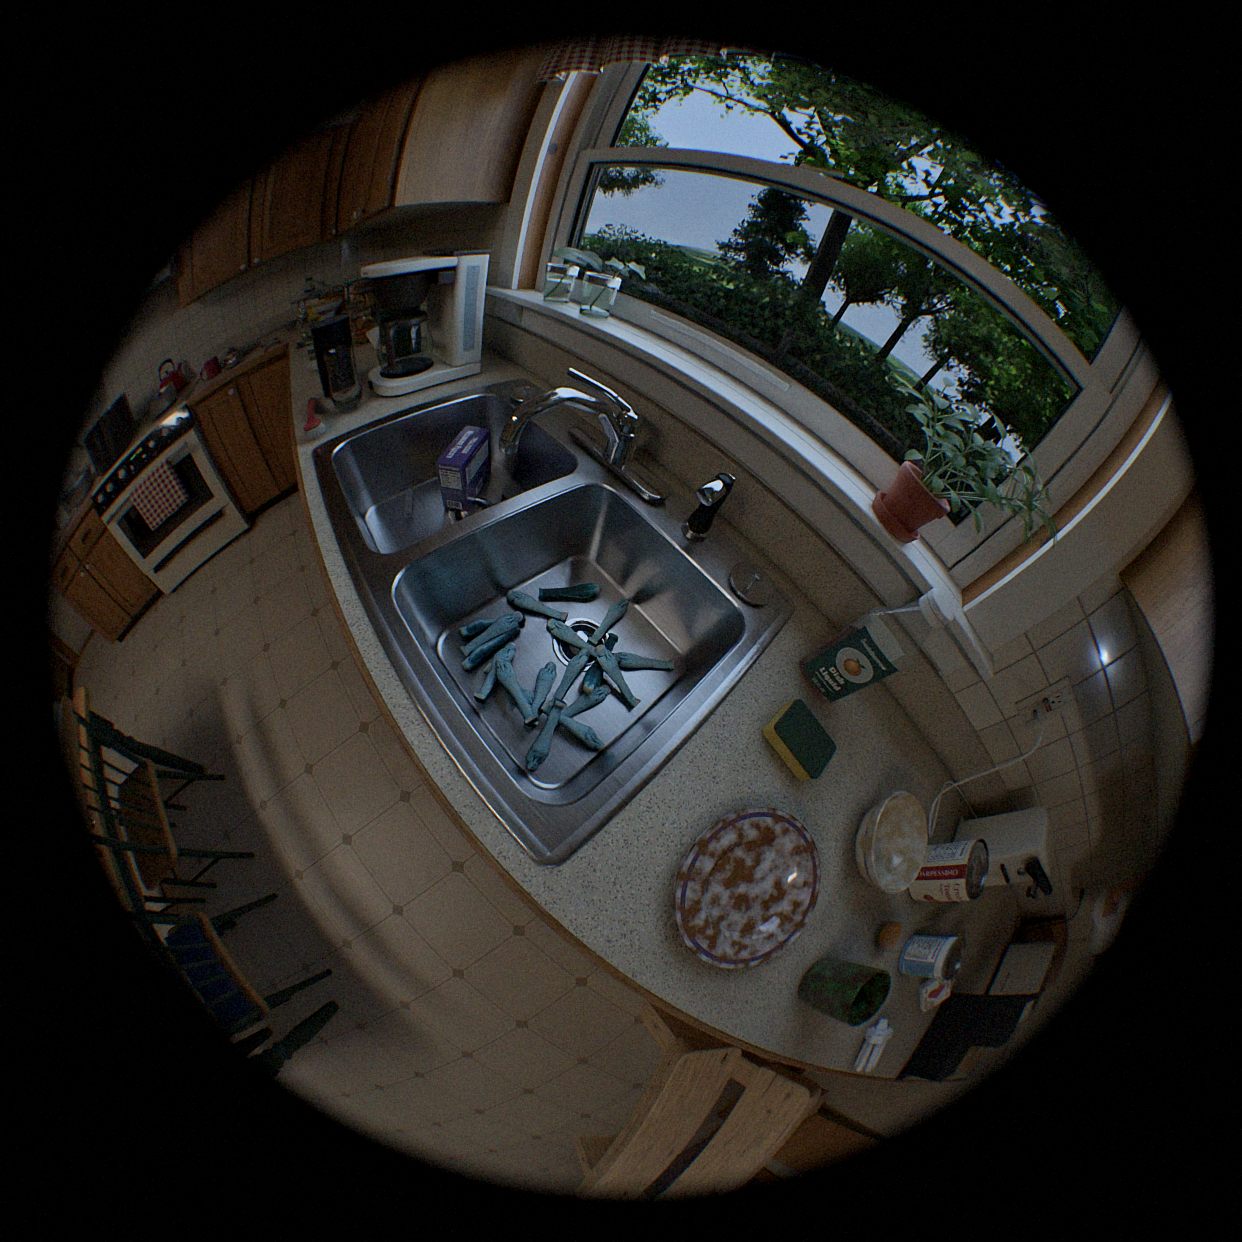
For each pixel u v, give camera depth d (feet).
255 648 3.044
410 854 2.730
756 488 1.717
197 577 2.914
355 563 1.195
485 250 1.319
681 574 1.803
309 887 1.998
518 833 0.921
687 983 0.755
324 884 2.115
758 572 1.670
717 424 1.677
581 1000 2.293
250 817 2.037
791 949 0.869
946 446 0.757
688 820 1.090
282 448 3.455
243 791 2.144
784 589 1.817
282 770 2.556
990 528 1.049
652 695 1.934
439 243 2.053
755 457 1.637
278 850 2.037
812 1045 0.563
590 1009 2.238
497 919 2.647
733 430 1.634
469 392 2.038
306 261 1.838
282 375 2.577
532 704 1.628
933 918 0.971
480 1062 1.387
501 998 2.085
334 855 2.362
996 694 1.153
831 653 1.347
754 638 1.569
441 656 1.702
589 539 2.163
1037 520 0.805
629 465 1.888
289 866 2.007
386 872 2.519
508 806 0.961
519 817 0.953
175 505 1.835
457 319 1.676
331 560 1.173
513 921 2.684
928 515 1.071
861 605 1.598
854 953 0.863
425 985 1.893
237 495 3.139
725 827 1.028
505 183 1.129
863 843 1.033
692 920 0.837
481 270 1.445
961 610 1.172
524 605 1.931
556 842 0.943
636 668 1.993
